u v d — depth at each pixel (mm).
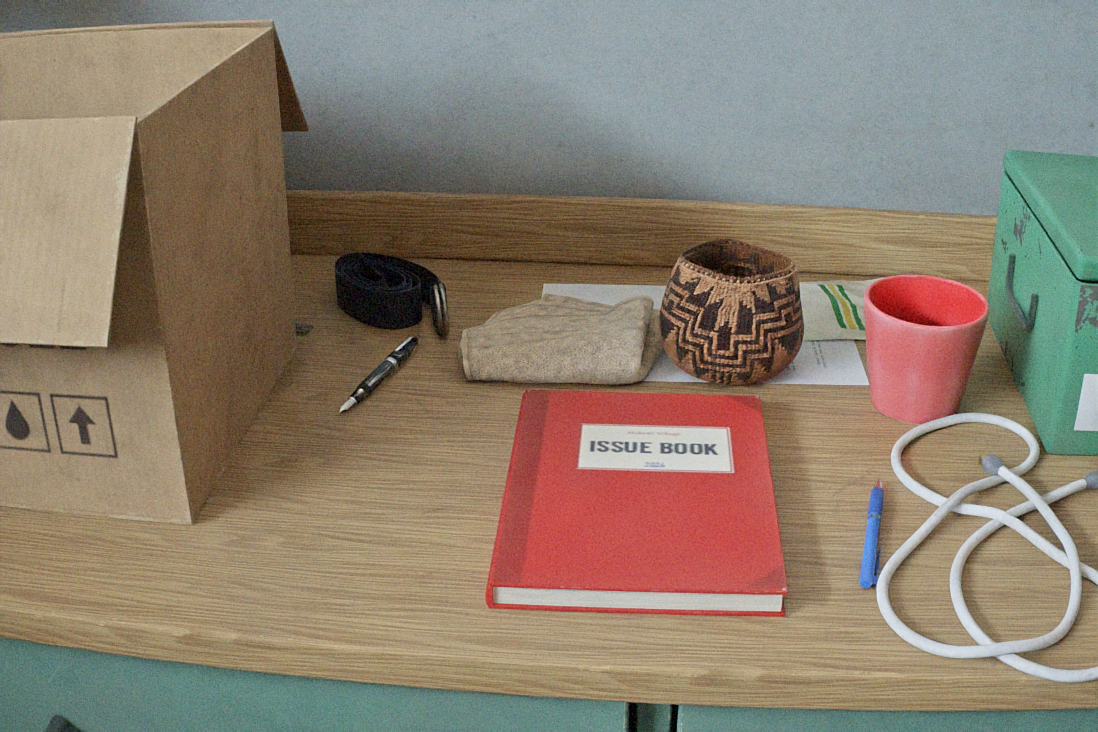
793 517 939
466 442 1041
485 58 1321
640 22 1288
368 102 1354
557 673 797
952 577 853
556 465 969
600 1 1283
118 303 858
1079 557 879
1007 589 849
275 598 853
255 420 1074
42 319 783
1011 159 1158
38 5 1340
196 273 922
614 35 1296
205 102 919
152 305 856
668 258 1361
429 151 1370
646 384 1129
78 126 802
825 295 1273
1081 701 770
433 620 834
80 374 885
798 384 1127
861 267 1342
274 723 860
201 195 923
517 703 827
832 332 1213
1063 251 979
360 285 1235
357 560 894
